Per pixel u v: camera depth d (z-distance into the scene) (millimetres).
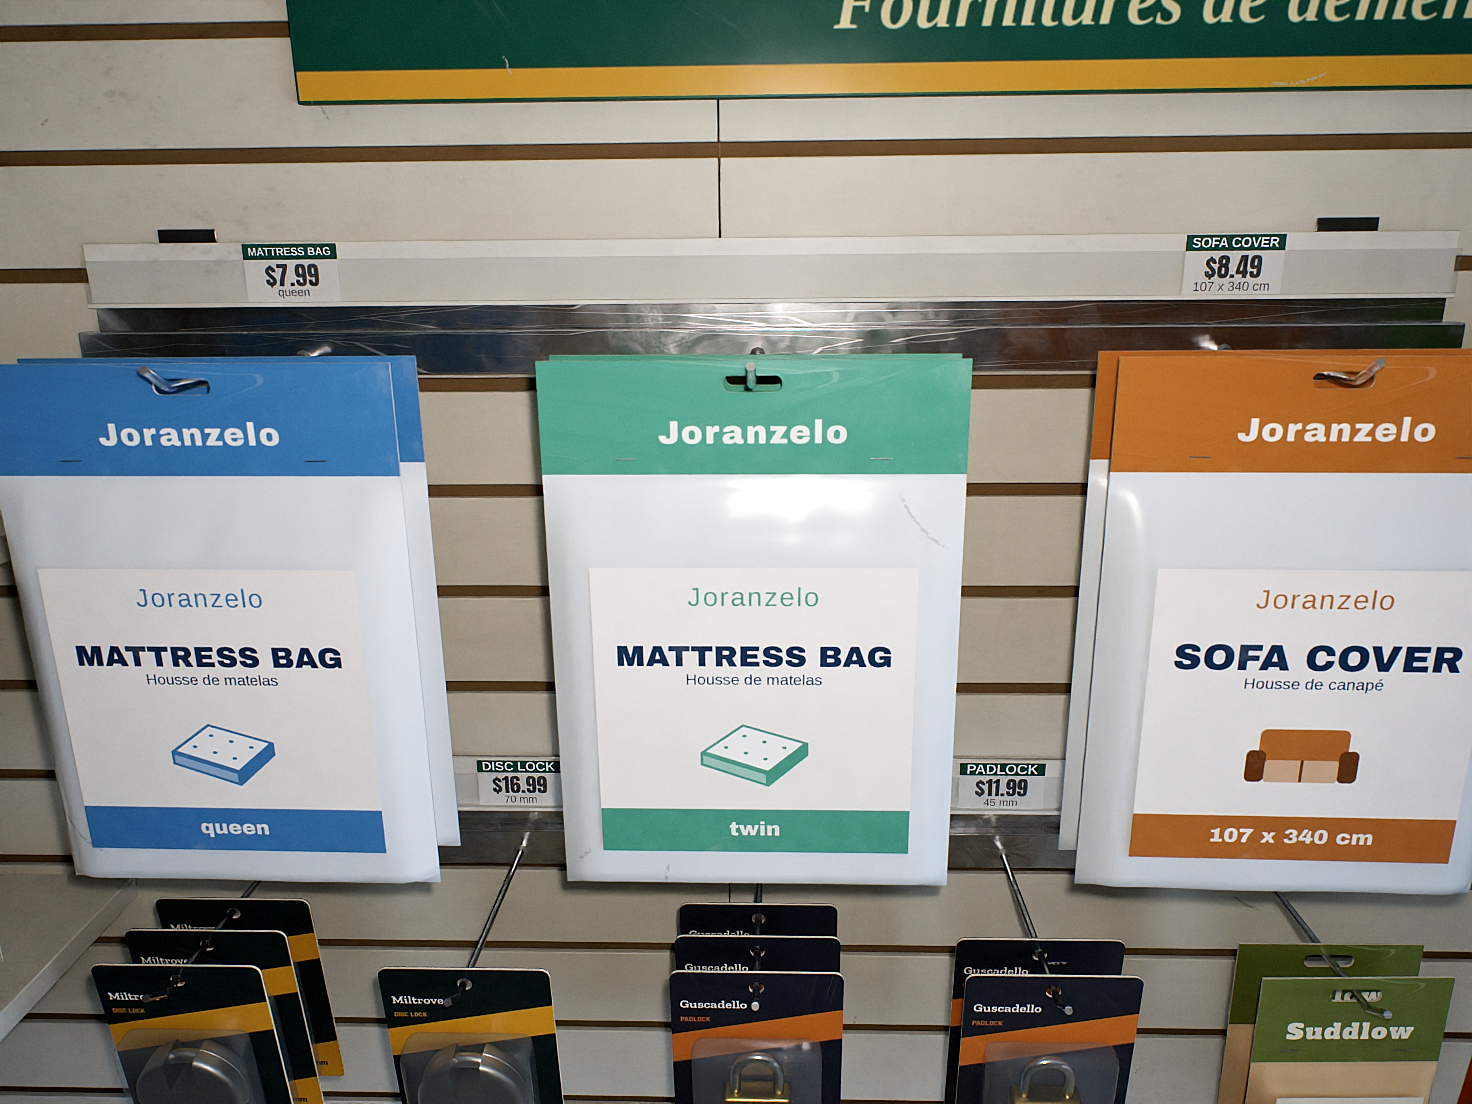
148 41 733
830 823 668
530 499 815
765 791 663
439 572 833
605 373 607
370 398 613
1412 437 602
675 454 619
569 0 707
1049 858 870
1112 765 655
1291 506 610
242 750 663
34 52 738
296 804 671
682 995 722
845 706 645
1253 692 632
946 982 922
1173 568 617
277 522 629
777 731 651
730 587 627
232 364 611
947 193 745
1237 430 606
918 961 917
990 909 901
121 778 672
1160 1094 948
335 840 677
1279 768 644
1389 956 737
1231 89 710
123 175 758
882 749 652
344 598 631
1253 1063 720
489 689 874
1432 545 607
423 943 943
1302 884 667
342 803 670
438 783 721
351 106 741
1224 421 605
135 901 925
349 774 664
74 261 776
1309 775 644
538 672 854
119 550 634
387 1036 956
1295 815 652
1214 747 643
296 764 664
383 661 646
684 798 666
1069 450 792
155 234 769
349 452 622
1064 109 728
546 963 929
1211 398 602
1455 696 625
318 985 831
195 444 625
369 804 669
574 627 641
